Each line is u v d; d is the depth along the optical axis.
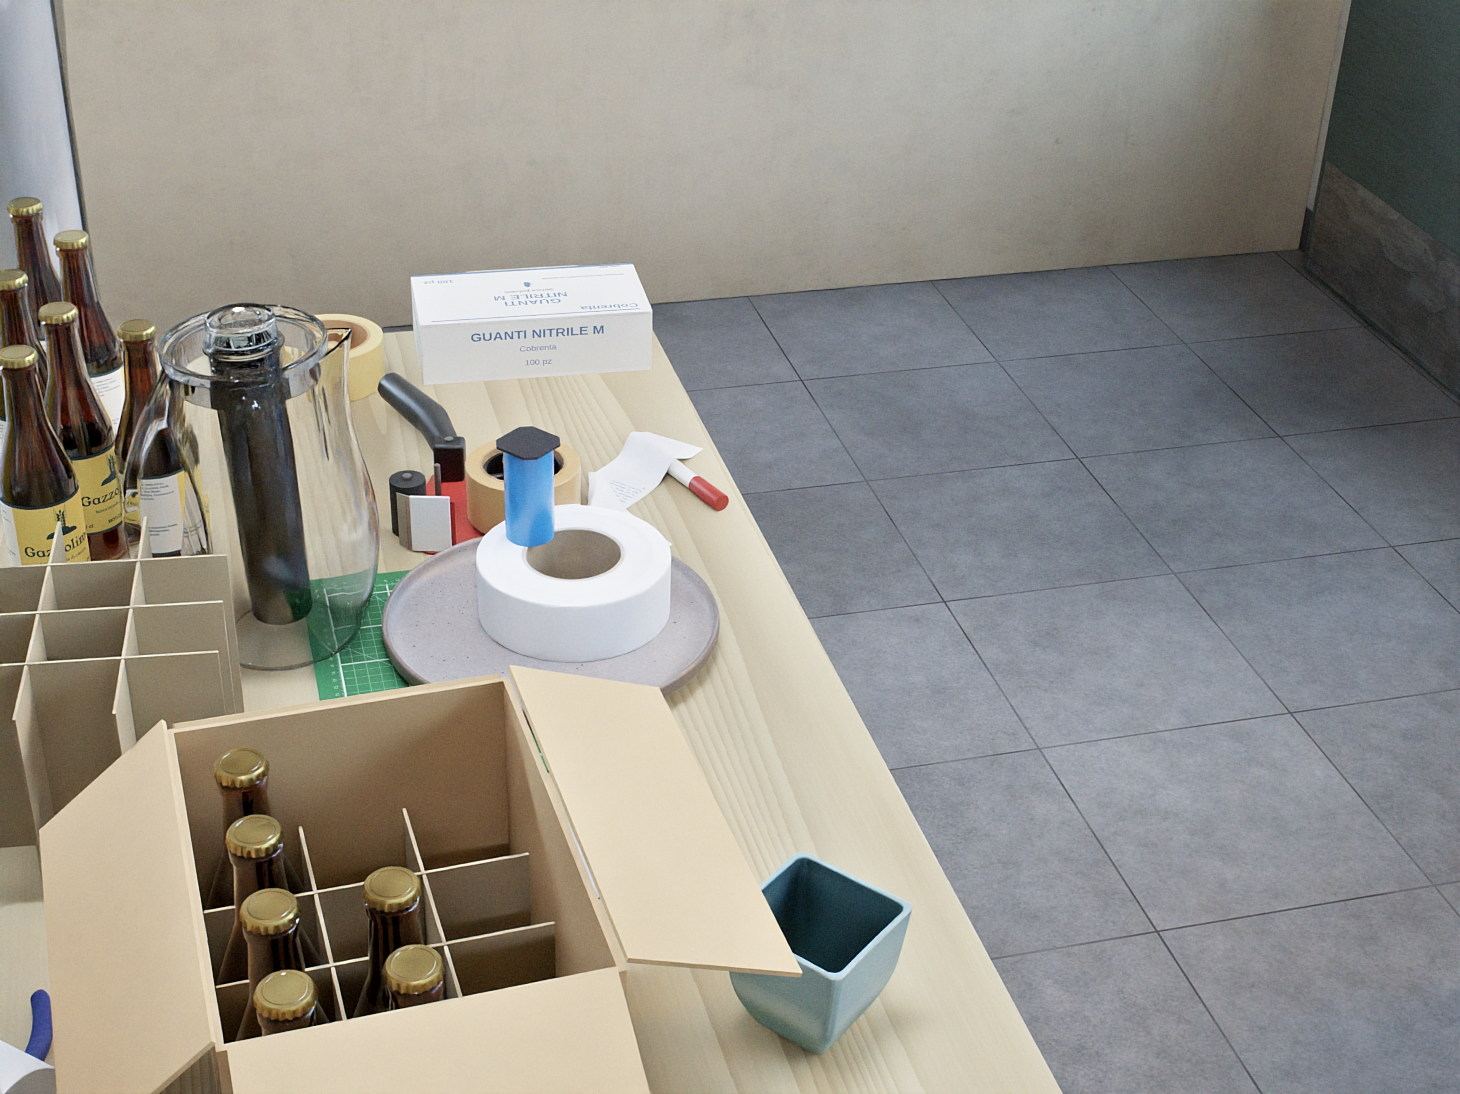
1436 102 3.957
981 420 3.879
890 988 1.362
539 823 1.184
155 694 1.412
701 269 4.262
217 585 1.519
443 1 3.846
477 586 1.679
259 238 3.988
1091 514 3.593
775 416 3.871
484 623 1.676
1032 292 4.378
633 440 1.966
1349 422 3.912
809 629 1.721
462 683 1.231
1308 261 4.471
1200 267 4.514
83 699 1.406
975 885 2.753
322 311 4.097
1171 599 3.367
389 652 1.632
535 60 3.948
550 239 4.143
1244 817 2.891
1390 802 2.929
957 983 1.368
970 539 3.511
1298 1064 2.491
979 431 3.842
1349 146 4.267
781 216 4.247
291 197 3.963
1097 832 2.854
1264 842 2.846
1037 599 3.356
